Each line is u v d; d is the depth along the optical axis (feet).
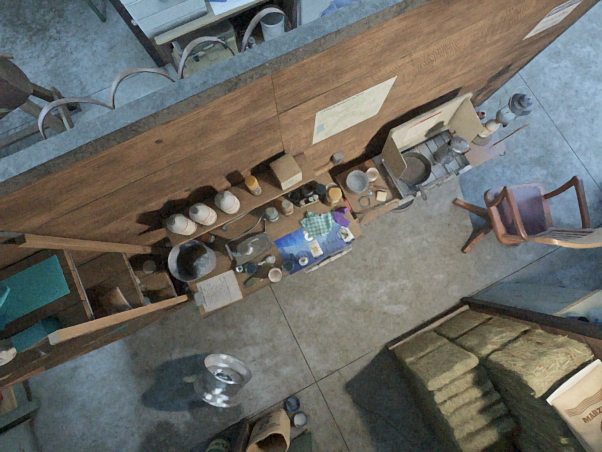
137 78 9.983
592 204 9.242
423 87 4.680
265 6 8.873
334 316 8.673
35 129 8.916
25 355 3.374
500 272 8.888
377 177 6.596
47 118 8.141
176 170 3.354
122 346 8.533
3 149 9.554
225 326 8.626
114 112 2.321
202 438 8.128
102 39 10.236
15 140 8.874
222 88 2.433
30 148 2.270
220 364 8.242
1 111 7.369
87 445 8.099
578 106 9.806
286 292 8.790
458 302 8.740
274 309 8.707
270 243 6.064
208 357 7.892
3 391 7.726
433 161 6.520
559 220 9.156
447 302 8.740
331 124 4.269
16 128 9.674
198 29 7.446
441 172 6.479
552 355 4.957
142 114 2.318
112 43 10.209
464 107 5.761
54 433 8.149
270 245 6.057
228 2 7.438
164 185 3.554
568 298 6.230
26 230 3.028
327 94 3.391
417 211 9.205
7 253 3.283
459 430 5.737
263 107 3.006
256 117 3.120
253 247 6.050
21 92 7.234
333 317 8.668
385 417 8.216
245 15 9.766
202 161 3.450
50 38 10.235
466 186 9.341
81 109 9.791
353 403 8.277
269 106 3.043
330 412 8.238
